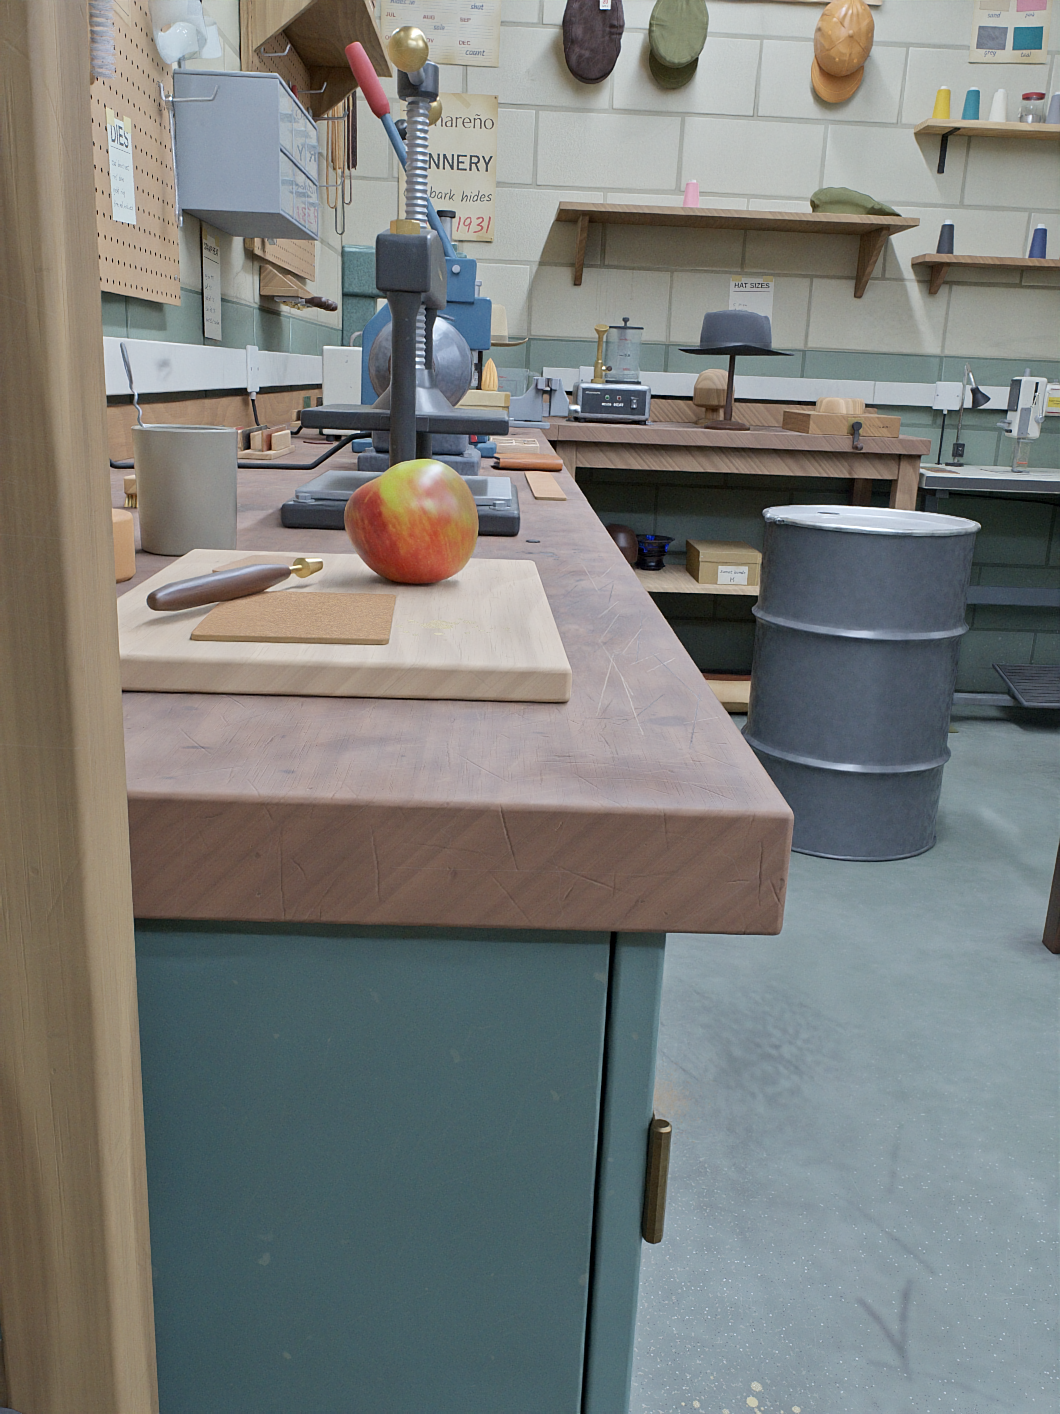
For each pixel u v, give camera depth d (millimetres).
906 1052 1938
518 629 574
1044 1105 1810
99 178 1481
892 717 2627
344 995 428
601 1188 456
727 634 4214
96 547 307
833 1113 1767
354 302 2397
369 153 3773
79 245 288
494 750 442
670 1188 1588
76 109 283
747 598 4181
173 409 1858
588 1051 436
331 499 1037
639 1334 1343
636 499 4082
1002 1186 1620
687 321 3929
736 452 3524
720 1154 1663
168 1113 440
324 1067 436
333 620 562
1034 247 3805
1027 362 3988
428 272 957
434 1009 431
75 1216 340
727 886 398
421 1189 451
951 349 3971
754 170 3811
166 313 1886
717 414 3797
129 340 1590
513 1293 464
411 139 1051
